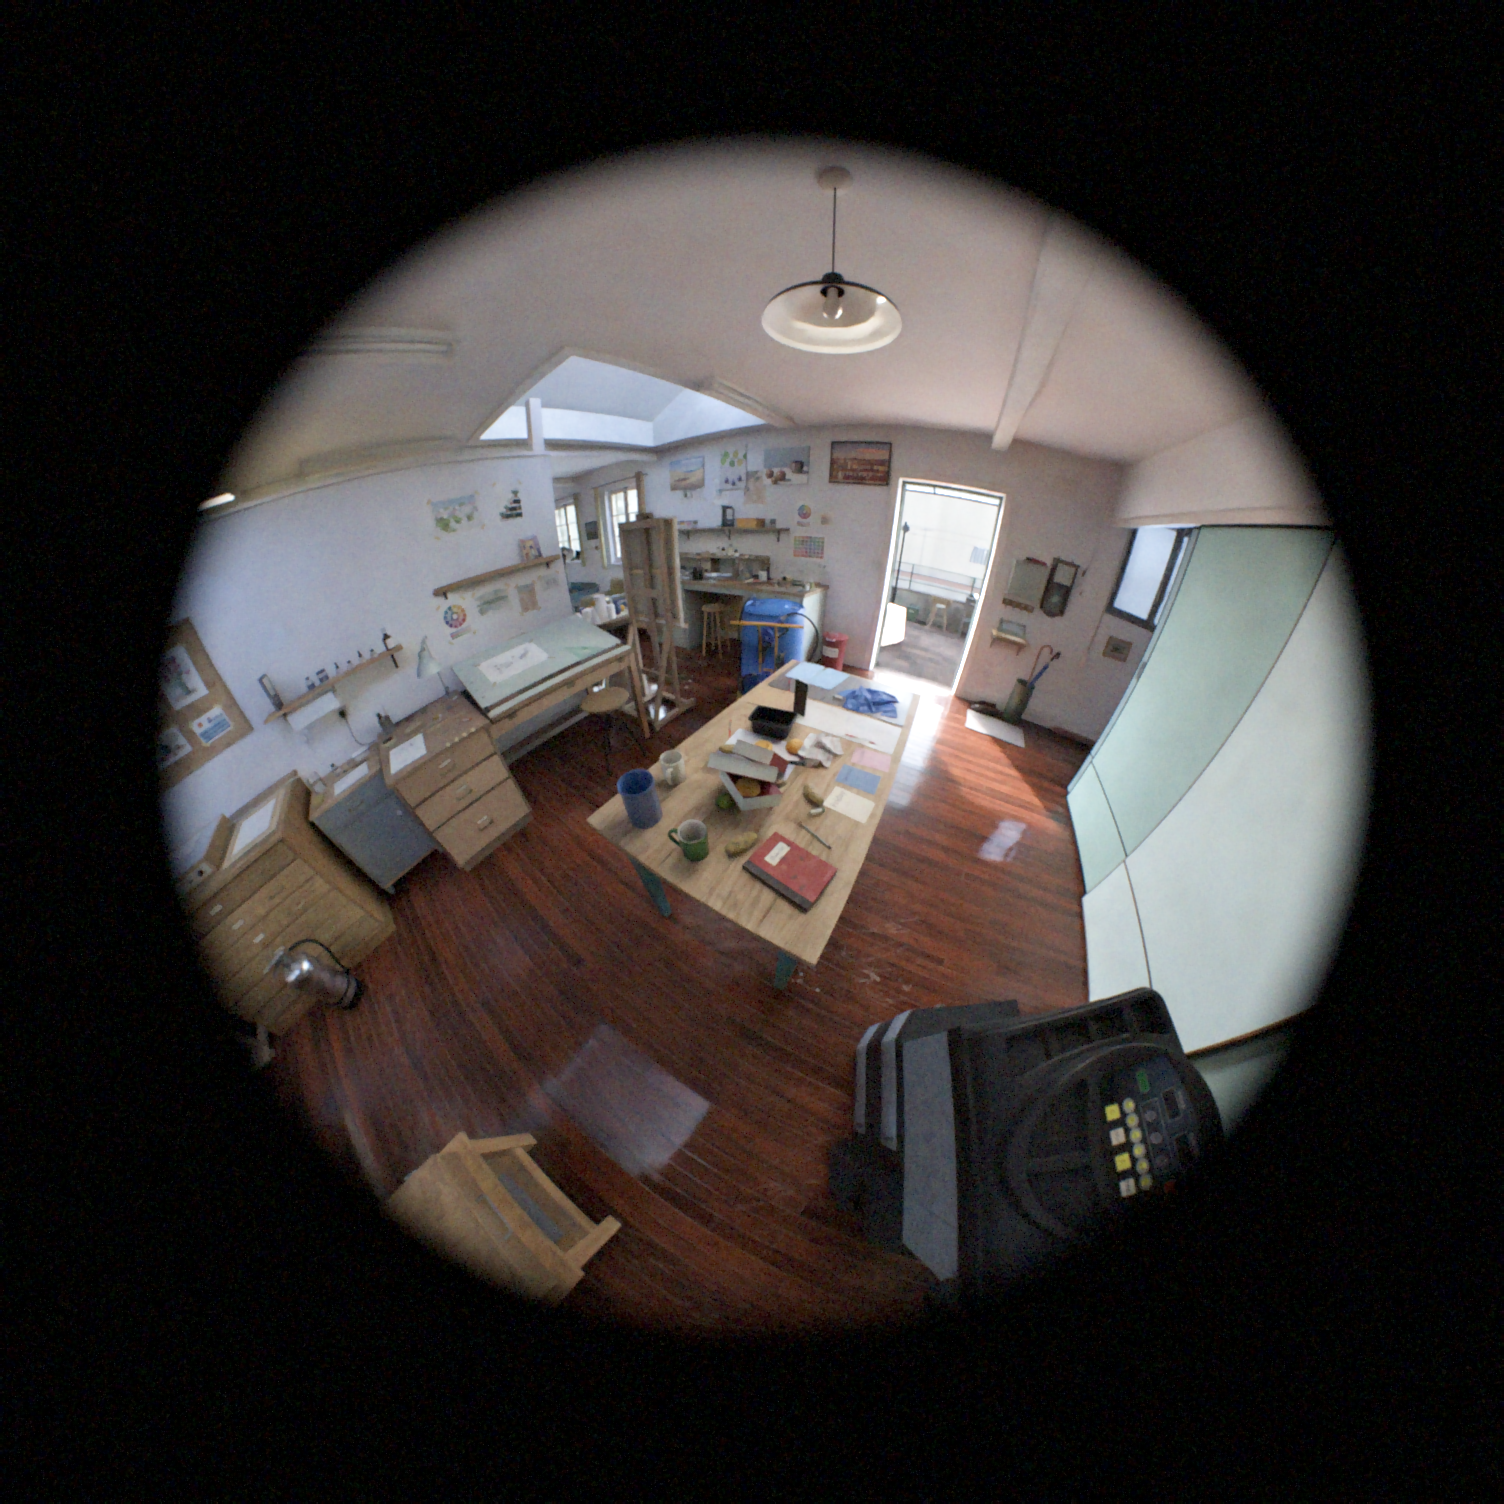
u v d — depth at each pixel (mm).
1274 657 422
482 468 1295
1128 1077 198
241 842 424
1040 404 1089
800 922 730
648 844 902
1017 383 864
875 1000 1117
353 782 987
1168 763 990
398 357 414
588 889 1500
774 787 1012
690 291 651
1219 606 696
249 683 556
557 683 1698
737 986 1181
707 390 1555
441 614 1479
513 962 1124
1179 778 892
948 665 4042
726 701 3056
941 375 1161
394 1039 657
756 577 3714
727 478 3260
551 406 1967
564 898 1439
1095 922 1138
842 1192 457
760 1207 494
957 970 1180
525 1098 681
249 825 493
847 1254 345
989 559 2563
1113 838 1287
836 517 2997
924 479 2361
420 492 1056
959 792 2127
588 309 647
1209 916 510
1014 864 1617
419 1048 678
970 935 1310
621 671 3603
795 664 1931
